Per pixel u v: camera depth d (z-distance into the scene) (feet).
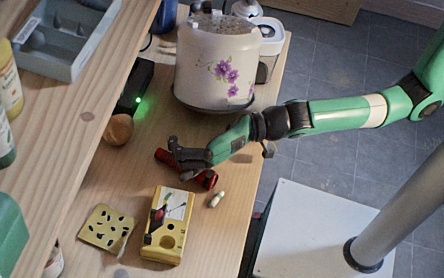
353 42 8.932
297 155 7.607
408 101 3.614
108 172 3.635
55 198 1.996
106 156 3.698
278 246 5.695
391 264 5.723
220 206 3.586
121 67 2.356
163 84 4.080
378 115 3.582
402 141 7.940
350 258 5.664
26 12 2.475
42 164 2.065
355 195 7.362
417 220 4.645
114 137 3.607
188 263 3.358
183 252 3.392
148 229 3.172
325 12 8.952
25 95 2.226
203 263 3.367
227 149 3.304
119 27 2.482
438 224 7.263
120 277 3.051
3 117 1.831
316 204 6.008
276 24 3.863
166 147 3.786
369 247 5.303
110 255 3.334
